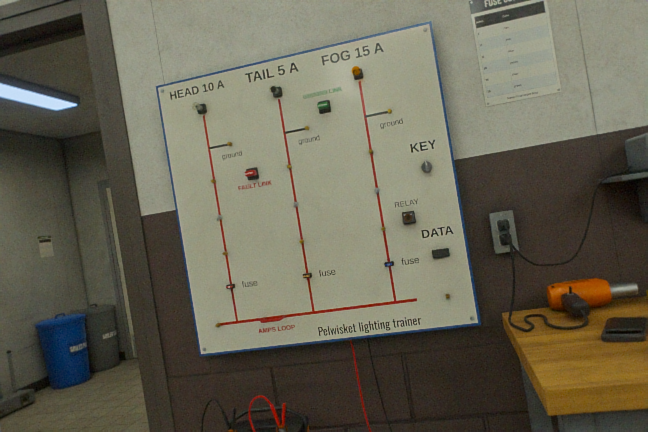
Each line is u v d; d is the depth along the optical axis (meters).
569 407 0.855
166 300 1.713
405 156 1.478
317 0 1.576
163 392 1.719
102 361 5.846
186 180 1.620
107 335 5.895
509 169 1.477
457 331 1.522
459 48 1.495
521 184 1.472
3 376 5.021
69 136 6.265
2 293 5.160
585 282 1.348
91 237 6.297
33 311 5.501
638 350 0.977
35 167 5.852
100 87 1.737
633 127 1.407
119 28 1.717
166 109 1.626
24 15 1.789
